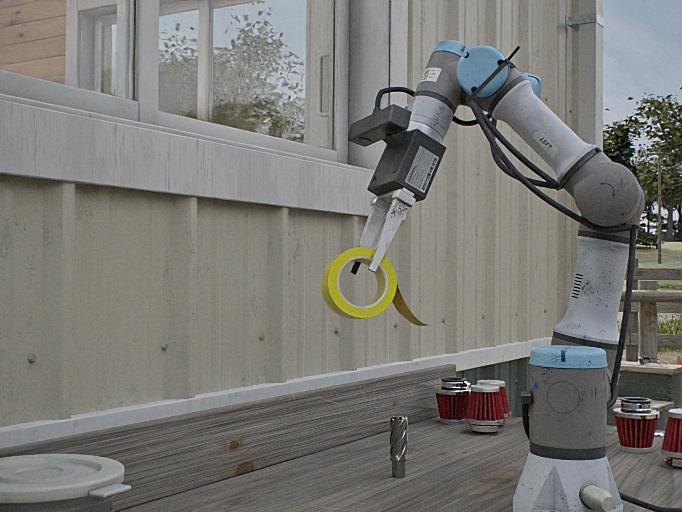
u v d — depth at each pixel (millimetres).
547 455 1081
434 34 2036
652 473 1379
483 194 2272
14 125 1043
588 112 2738
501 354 2313
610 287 1190
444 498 1214
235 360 1426
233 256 1423
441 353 2064
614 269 1189
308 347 1602
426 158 1238
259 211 1480
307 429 1491
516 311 2465
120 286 1217
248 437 1357
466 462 1448
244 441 1348
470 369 2202
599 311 1190
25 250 1085
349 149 1850
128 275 1229
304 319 1590
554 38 2690
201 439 1266
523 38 2491
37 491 801
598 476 1068
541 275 2628
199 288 1354
